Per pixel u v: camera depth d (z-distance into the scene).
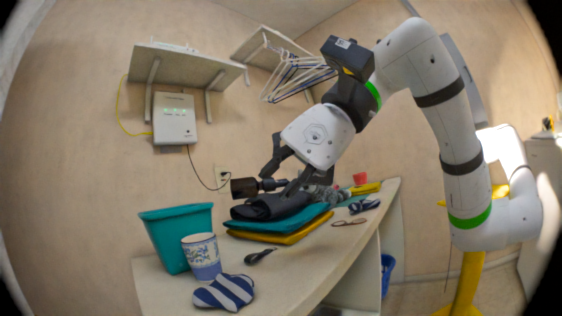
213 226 0.696
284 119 1.206
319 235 0.482
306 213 0.605
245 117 0.970
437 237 0.857
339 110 0.288
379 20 1.051
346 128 0.285
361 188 0.898
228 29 1.047
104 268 0.348
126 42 0.554
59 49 0.294
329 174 0.283
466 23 0.528
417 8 0.793
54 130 0.312
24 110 0.187
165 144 0.620
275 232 0.537
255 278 0.304
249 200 0.670
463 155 0.194
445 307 0.470
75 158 0.373
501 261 0.358
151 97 0.628
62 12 0.241
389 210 1.123
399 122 1.082
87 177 0.397
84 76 0.411
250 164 0.916
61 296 0.158
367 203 0.594
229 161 0.835
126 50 0.555
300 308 0.201
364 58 0.181
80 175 0.378
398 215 1.072
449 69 0.163
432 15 0.724
